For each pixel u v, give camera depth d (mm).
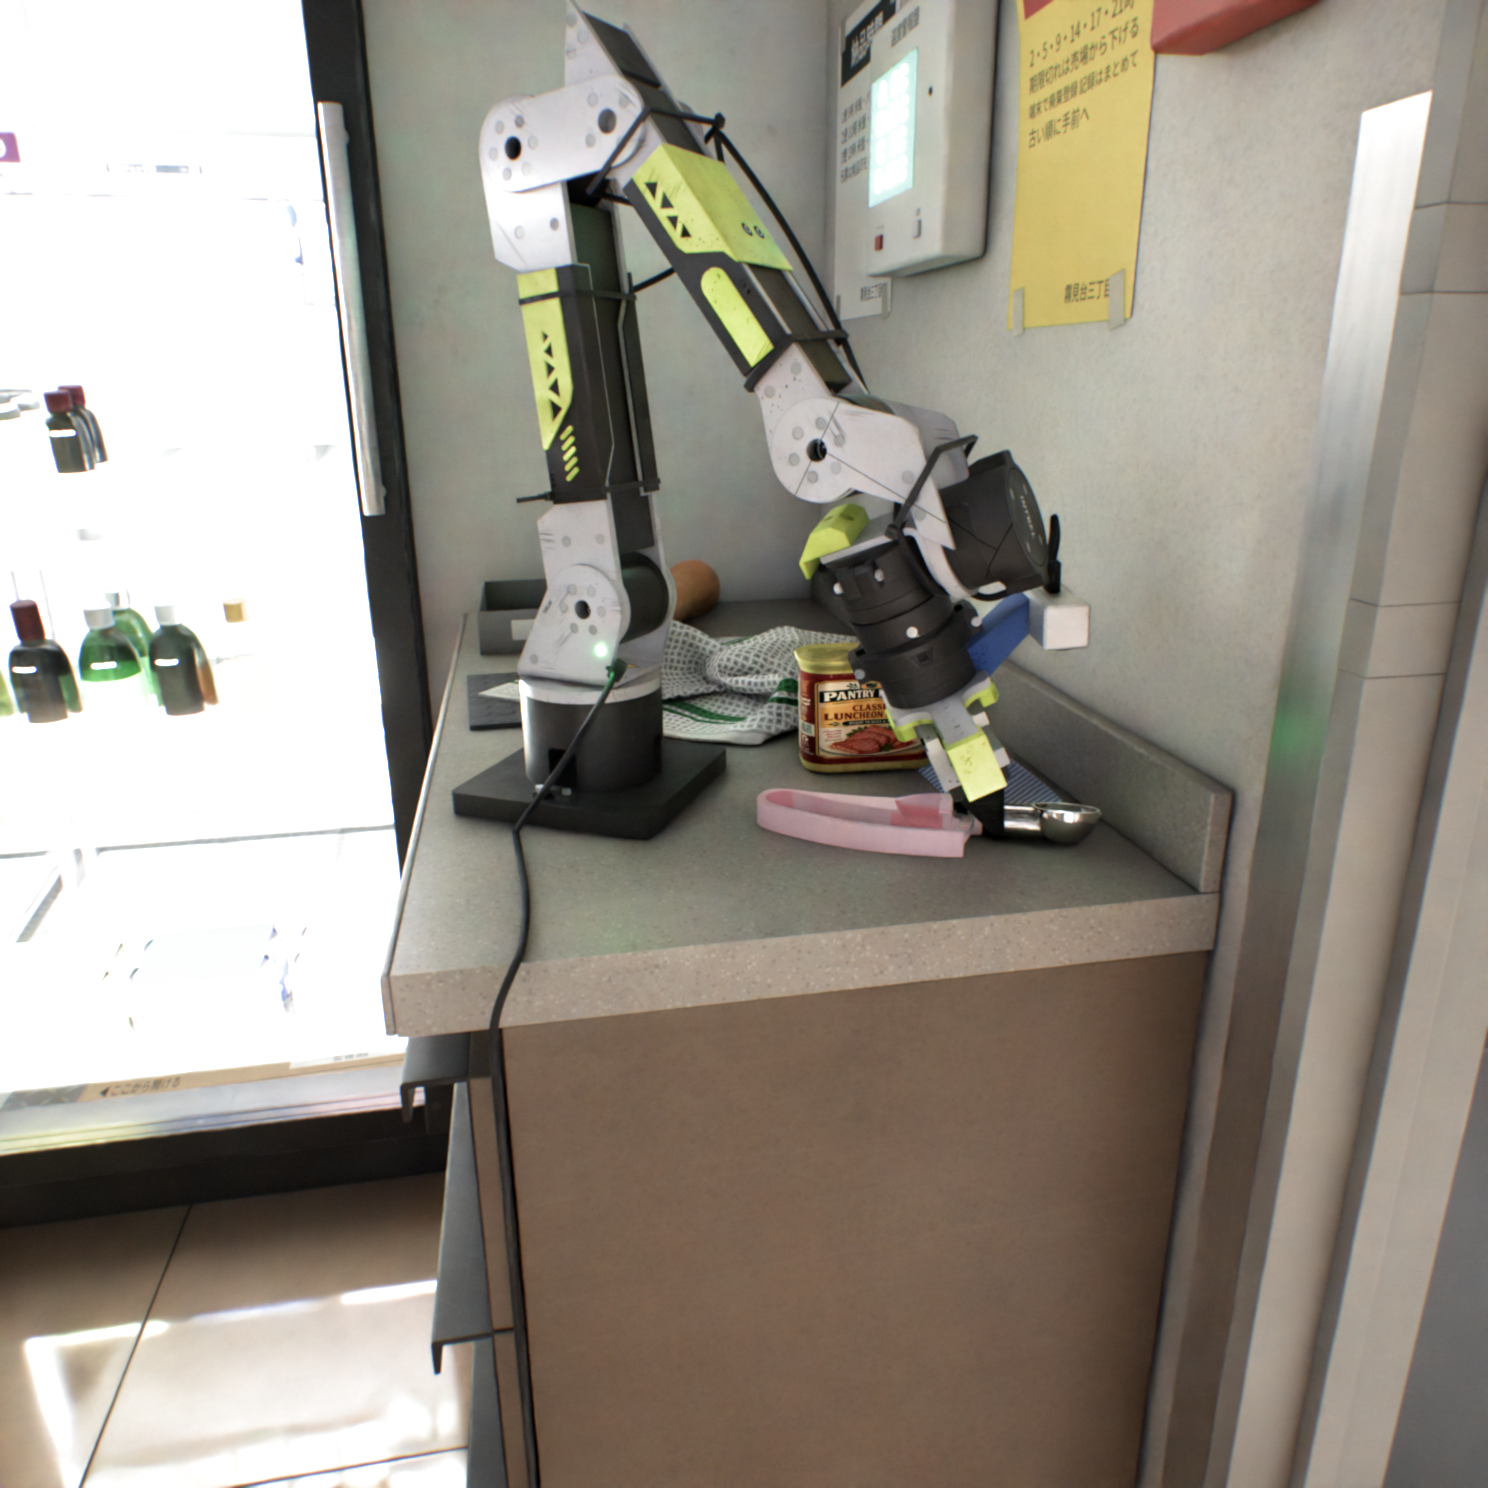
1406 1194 597
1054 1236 665
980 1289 666
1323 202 505
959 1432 700
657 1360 635
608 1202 596
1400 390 463
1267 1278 596
